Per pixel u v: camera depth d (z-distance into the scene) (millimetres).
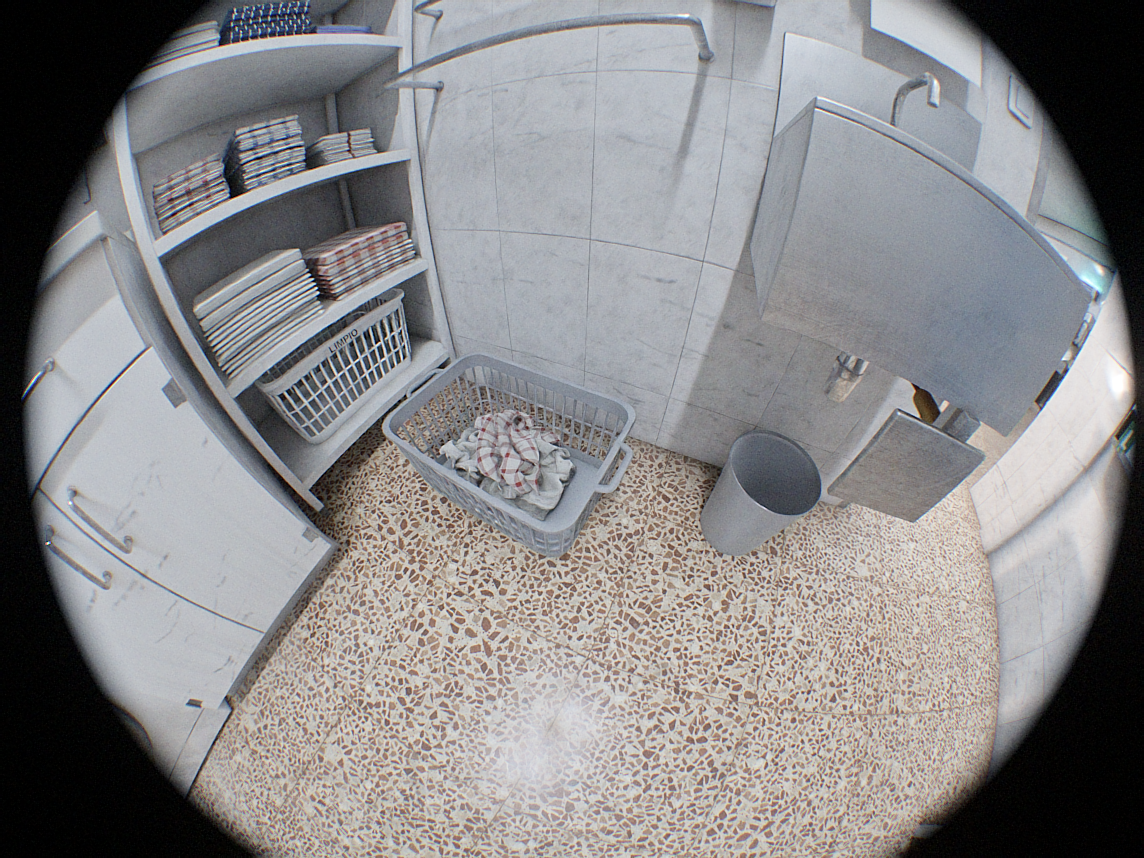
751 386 708
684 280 621
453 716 430
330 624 523
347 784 239
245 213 454
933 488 238
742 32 235
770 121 337
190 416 251
